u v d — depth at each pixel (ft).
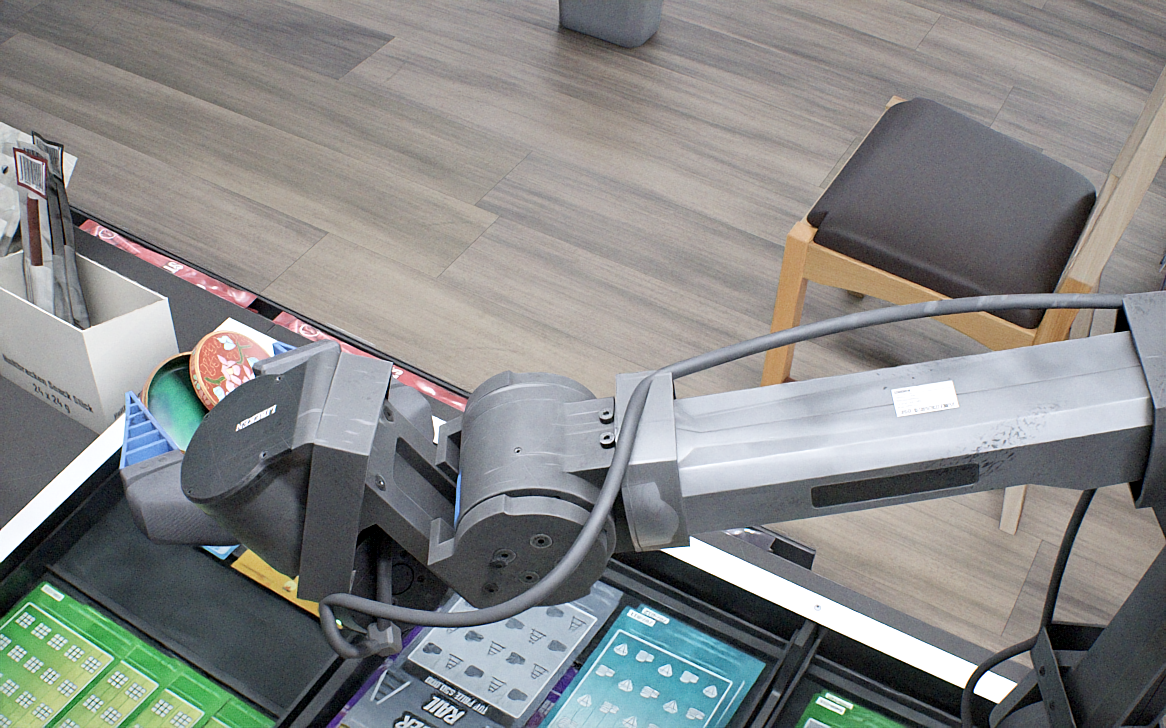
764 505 1.629
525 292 8.758
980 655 3.184
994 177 7.181
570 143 9.931
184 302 3.968
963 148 7.335
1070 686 2.139
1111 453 1.574
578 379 8.224
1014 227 6.903
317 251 8.975
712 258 9.069
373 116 10.101
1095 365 1.592
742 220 9.371
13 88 10.328
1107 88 10.926
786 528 7.467
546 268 8.932
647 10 10.713
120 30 10.962
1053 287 6.782
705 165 9.806
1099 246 6.092
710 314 8.678
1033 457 1.576
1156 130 5.583
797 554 3.923
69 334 3.338
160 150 9.741
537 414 1.677
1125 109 10.710
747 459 1.606
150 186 9.431
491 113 10.172
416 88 10.385
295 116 10.079
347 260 8.920
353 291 8.707
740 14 11.388
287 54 10.702
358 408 1.603
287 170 9.597
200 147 9.775
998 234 6.851
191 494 1.629
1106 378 1.574
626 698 3.056
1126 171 5.786
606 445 1.628
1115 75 11.093
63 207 3.541
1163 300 1.611
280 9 11.216
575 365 8.308
